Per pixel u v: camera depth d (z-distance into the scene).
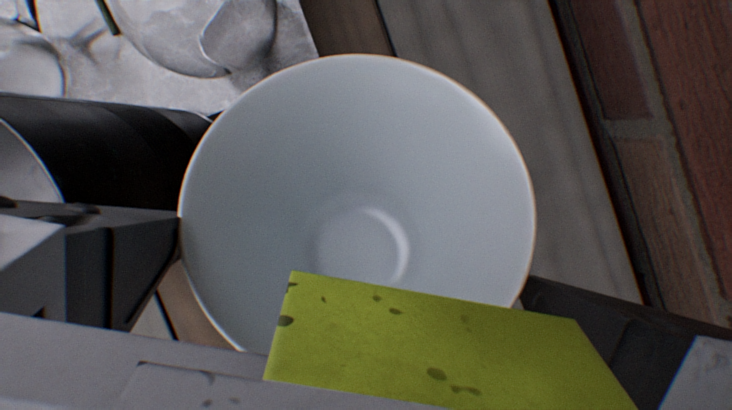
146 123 0.234
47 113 0.167
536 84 0.331
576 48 0.346
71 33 0.333
